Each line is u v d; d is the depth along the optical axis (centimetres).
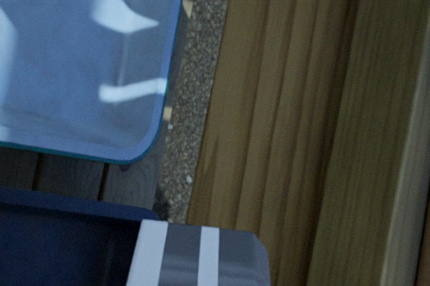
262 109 31.6
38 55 74.8
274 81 31.5
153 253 8.8
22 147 68.9
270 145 31.1
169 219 148.2
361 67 28.0
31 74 74.5
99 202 75.3
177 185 149.3
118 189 85.4
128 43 82.8
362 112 27.7
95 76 80.7
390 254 26.5
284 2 31.8
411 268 27.9
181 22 90.2
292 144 30.5
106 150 76.9
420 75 26.7
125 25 82.9
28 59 74.0
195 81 149.9
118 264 84.0
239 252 9.1
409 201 27.1
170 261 8.7
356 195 27.3
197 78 150.3
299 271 29.5
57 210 72.3
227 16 33.4
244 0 33.0
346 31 29.9
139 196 88.1
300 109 30.6
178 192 149.8
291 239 29.9
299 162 30.2
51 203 70.8
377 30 27.9
